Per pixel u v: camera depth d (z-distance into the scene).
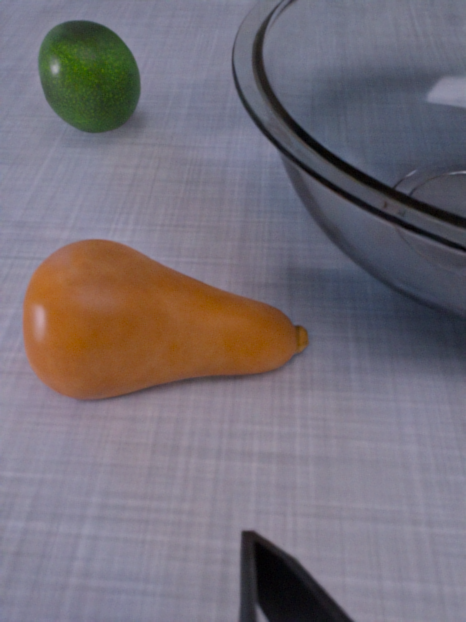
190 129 0.383
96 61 0.307
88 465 0.221
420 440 0.224
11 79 0.437
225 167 0.353
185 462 0.220
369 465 0.218
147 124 0.389
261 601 0.115
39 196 0.337
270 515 0.206
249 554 0.104
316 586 0.097
